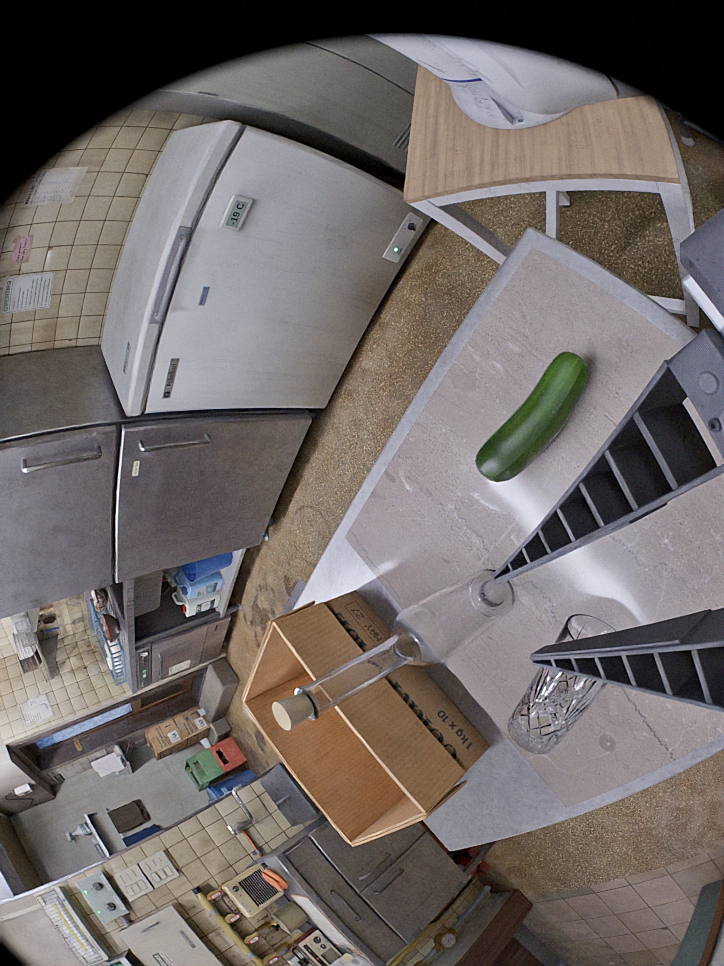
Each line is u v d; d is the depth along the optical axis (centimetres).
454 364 42.3
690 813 103.3
